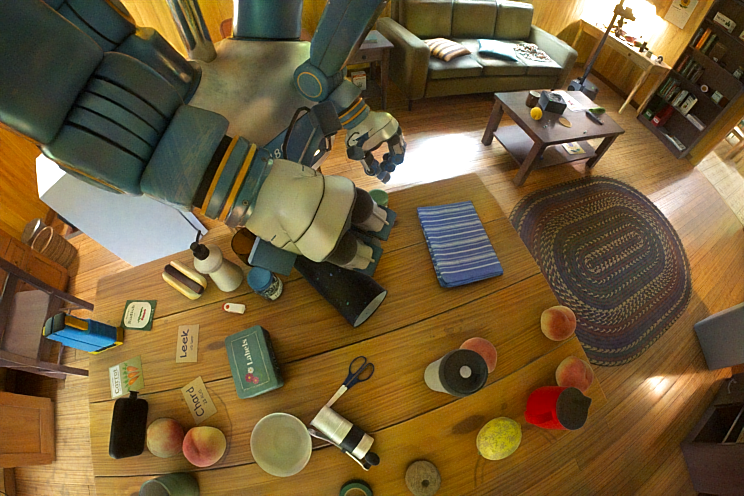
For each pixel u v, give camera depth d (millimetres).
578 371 436
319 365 524
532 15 2090
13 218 1219
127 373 482
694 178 1962
